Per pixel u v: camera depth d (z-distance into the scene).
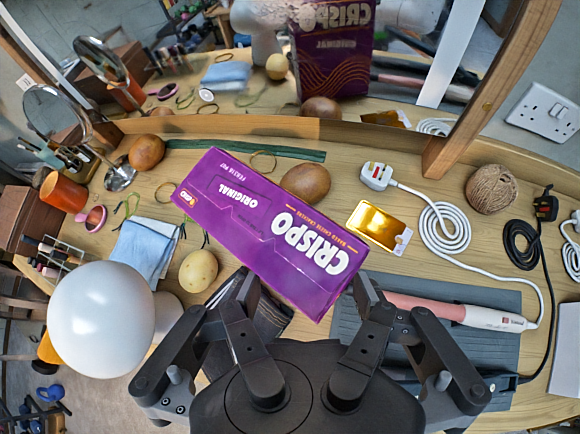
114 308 0.192
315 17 0.182
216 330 0.112
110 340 0.181
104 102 0.356
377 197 0.374
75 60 0.249
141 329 0.210
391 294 0.284
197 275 0.311
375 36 0.186
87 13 0.172
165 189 0.446
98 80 0.298
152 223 0.397
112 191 0.461
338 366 0.069
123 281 0.216
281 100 0.304
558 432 0.443
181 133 0.499
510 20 0.109
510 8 0.099
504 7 0.102
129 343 0.196
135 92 0.326
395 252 0.337
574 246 0.264
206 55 0.248
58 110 0.271
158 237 0.372
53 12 0.151
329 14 0.176
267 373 0.067
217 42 0.228
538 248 0.292
